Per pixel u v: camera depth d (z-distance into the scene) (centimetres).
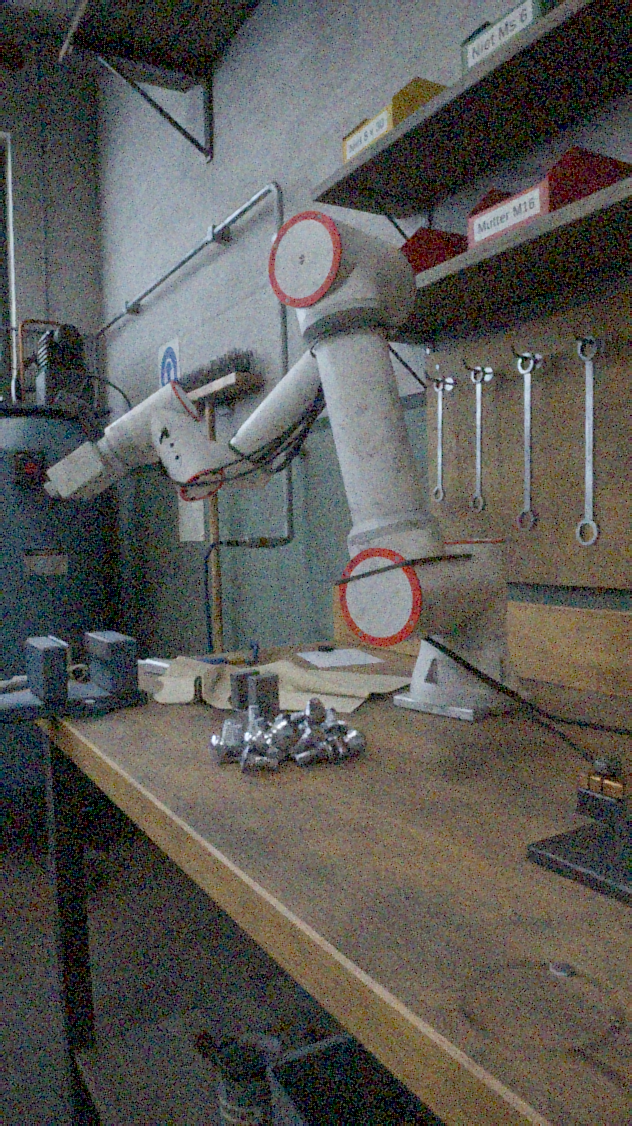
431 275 114.2
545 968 43.8
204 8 198.0
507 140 120.6
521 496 126.7
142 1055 138.9
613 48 96.3
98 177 327.1
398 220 152.9
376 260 99.3
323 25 172.0
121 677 112.7
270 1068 114.4
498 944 46.6
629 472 108.7
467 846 61.2
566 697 111.7
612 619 110.8
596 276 113.4
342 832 65.0
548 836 62.5
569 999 40.7
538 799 71.1
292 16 183.4
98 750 92.2
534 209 97.7
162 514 277.9
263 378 205.8
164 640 283.0
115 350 316.6
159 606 285.7
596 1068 35.2
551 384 119.9
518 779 76.8
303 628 194.3
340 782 77.9
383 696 116.7
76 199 325.3
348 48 164.2
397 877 56.2
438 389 138.9
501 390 129.2
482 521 134.9
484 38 103.2
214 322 231.0
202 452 123.6
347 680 128.3
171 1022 148.6
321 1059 118.5
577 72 101.7
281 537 187.9
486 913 50.4
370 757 86.1
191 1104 126.1
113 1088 130.3
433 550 93.8
